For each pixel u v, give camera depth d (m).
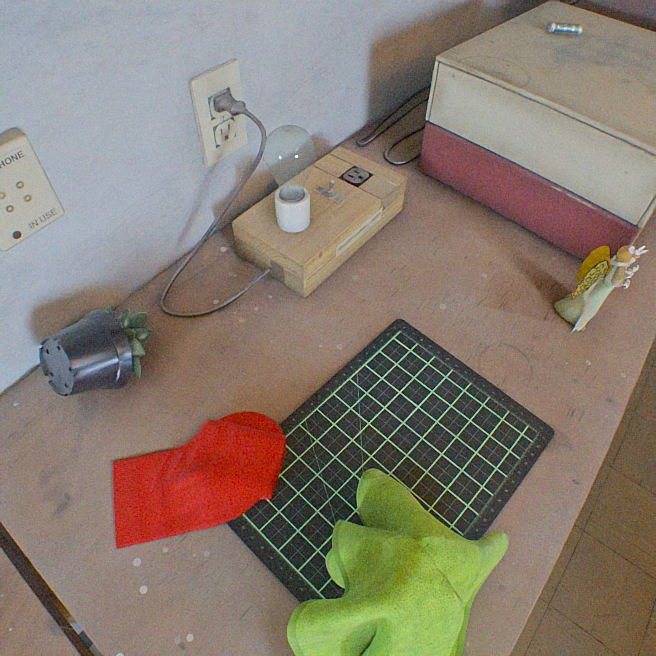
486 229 0.682
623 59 0.620
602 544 1.205
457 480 0.458
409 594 0.247
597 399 0.517
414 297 0.602
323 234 0.581
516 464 0.468
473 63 0.587
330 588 0.397
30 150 0.381
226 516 0.430
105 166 0.477
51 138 0.414
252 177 0.680
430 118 0.668
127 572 0.401
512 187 0.643
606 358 0.551
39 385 0.513
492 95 0.579
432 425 0.494
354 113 0.802
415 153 0.794
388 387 0.520
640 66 0.610
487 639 0.375
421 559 0.265
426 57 0.894
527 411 0.504
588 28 0.688
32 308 0.491
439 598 0.256
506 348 0.557
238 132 0.601
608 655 1.049
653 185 0.506
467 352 0.553
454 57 0.596
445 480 0.458
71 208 0.470
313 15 0.596
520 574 0.407
